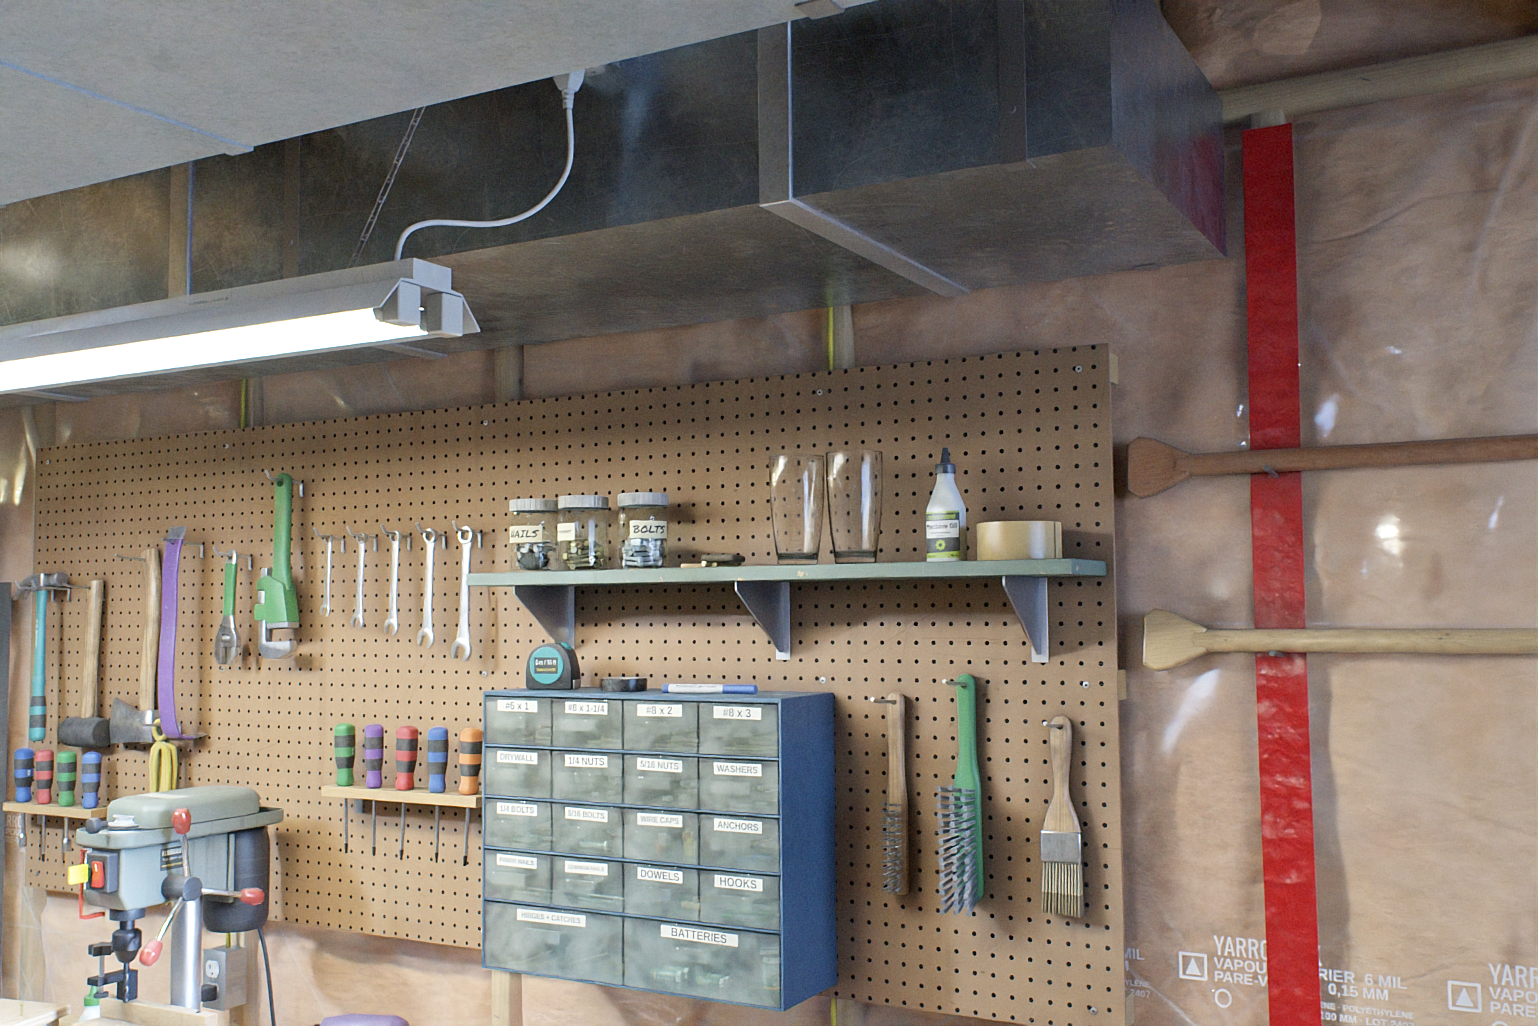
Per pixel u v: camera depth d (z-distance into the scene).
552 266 1.787
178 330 1.558
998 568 1.749
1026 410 1.898
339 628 2.480
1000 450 1.913
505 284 1.880
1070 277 1.877
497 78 1.159
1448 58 1.710
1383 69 1.745
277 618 2.455
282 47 1.090
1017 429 1.903
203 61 1.117
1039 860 1.856
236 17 1.034
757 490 2.091
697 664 2.124
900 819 1.929
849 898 1.984
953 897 1.910
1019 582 1.807
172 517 2.704
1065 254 1.746
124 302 2.019
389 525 2.437
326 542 2.453
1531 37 1.668
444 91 1.187
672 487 2.163
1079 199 1.512
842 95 1.480
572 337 2.259
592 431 2.241
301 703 2.514
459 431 2.373
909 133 1.440
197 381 2.653
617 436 2.217
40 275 2.113
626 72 1.616
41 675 2.780
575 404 2.260
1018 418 1.903
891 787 1.939
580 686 2.152
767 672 2.066
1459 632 1.647
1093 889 1.820
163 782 2.603
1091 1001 1.814
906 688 1.960
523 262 1.767
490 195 1.702
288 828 2.513
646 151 1.596
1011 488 1.902
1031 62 1.381
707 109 1.560
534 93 1.679
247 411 2.681
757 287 1.912
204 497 2.664
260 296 1.556
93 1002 2.558
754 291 1.935
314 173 1.848
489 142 1.707
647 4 1.017
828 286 1.912
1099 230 1.636
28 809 2.758
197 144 1.317
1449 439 1.666
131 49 1.093
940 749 1.931
